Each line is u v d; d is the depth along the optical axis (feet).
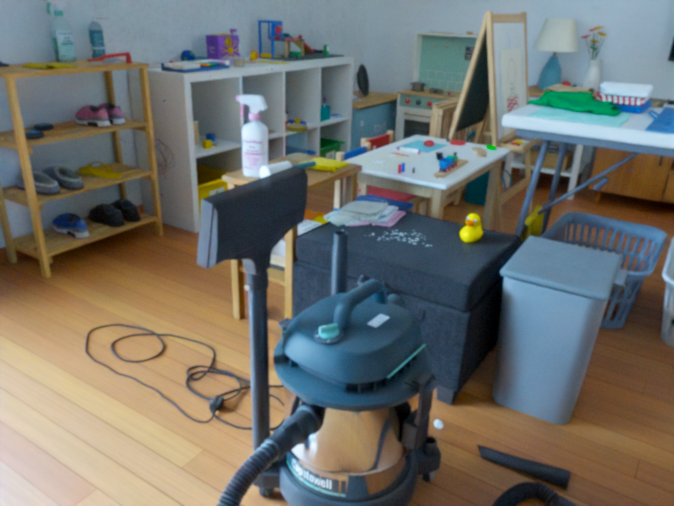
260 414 4.110
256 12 11.405
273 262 6.666
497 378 5.589
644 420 5.519
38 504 4.405
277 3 11.848
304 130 6.871
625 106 7.089
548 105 7.297
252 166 6.241
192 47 10.280
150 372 5.986
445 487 4.672
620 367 6.327
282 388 5.801
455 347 5.276
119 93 9.269
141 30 9.329
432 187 6.988
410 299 5.400
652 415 5.591
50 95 8.334
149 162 8.974
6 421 5.245
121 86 9.269
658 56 11.504
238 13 11.010
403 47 14.368
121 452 4.926
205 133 10.437
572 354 5.062
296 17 12.454
